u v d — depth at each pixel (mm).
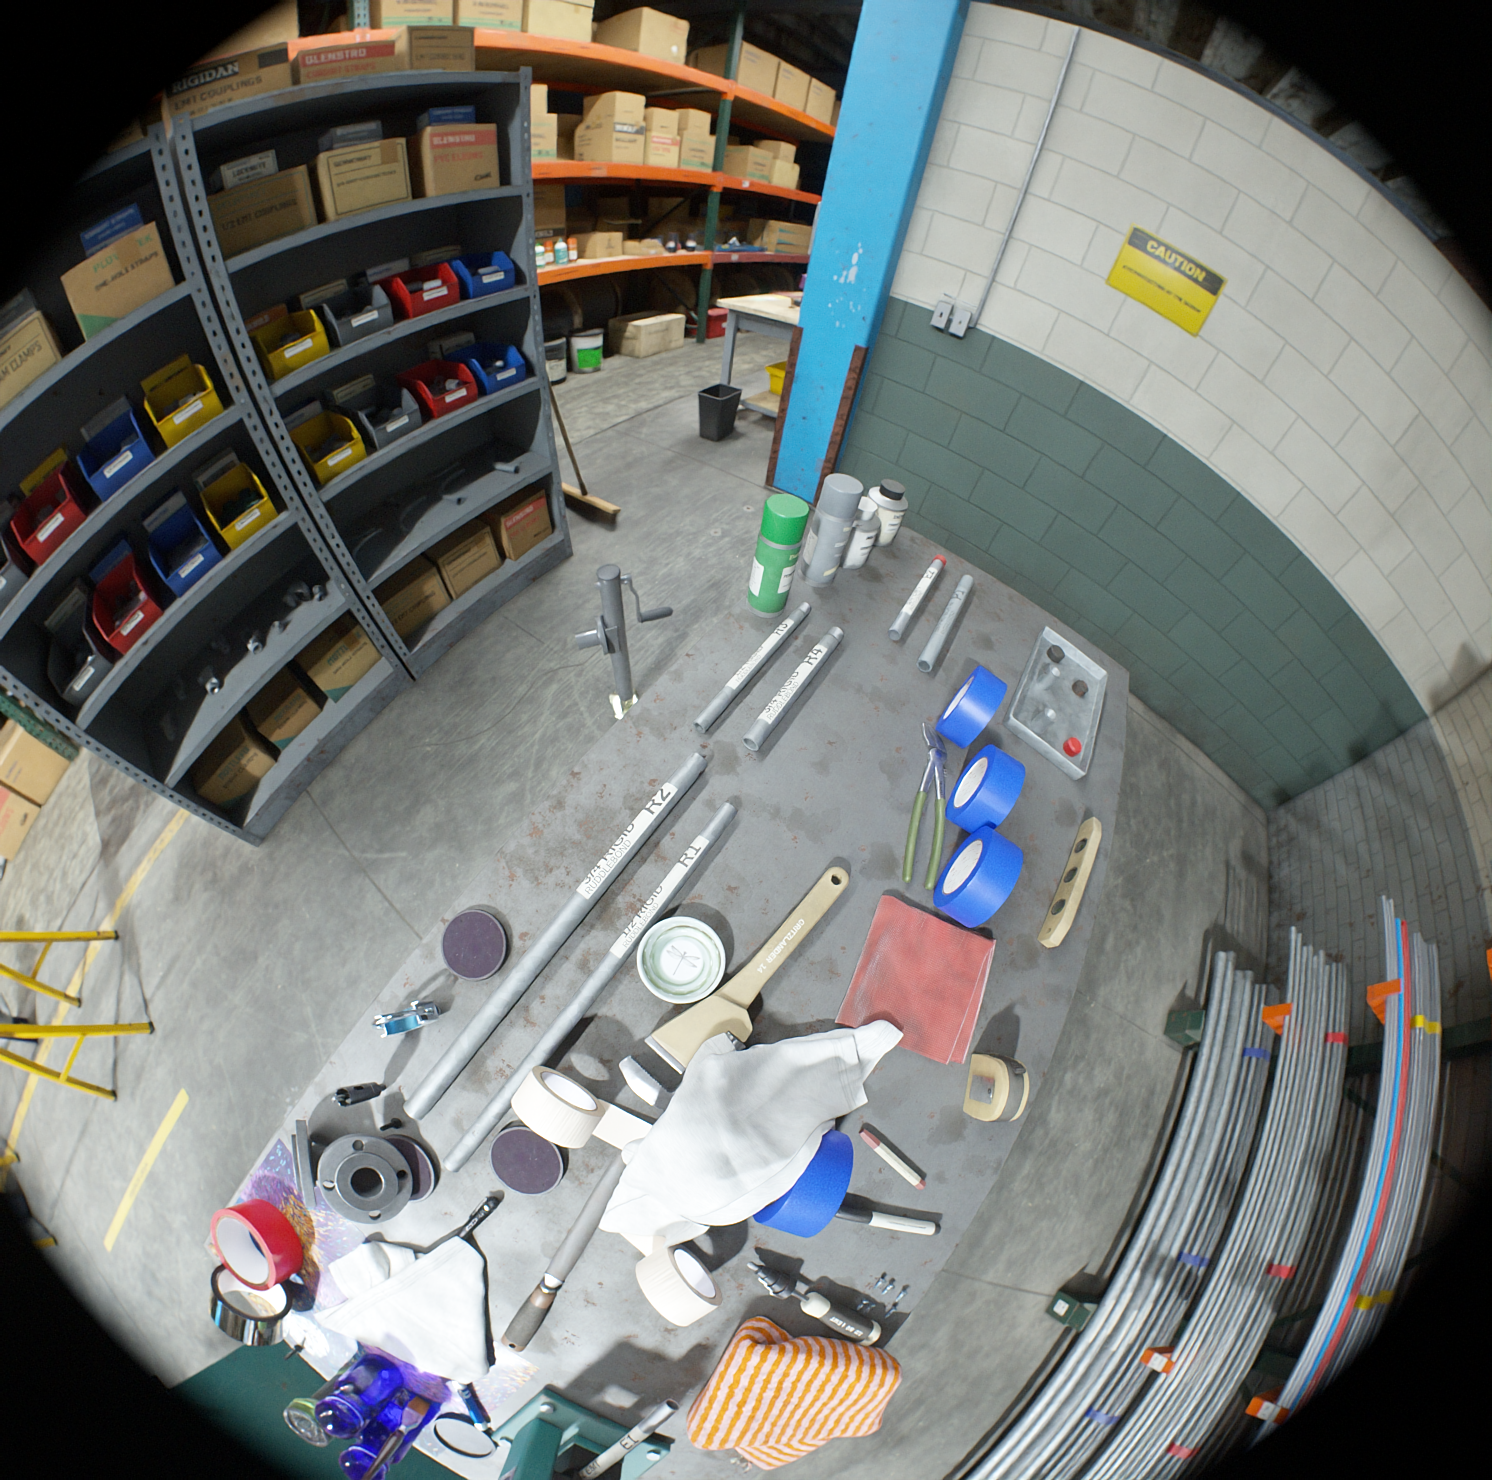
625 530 2161
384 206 490
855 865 578
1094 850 580
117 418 360
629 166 1873
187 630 917
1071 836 635
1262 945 1439
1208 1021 1124
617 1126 391
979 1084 422
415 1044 397
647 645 1818
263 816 1170
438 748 1490
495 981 453
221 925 1008
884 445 2035
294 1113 310
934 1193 377
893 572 876
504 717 1584
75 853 858
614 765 605
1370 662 1016
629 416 2837
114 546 529
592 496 2141
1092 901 584
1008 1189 965
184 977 868
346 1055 368
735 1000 461
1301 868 1435
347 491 1253
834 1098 425
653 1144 309
